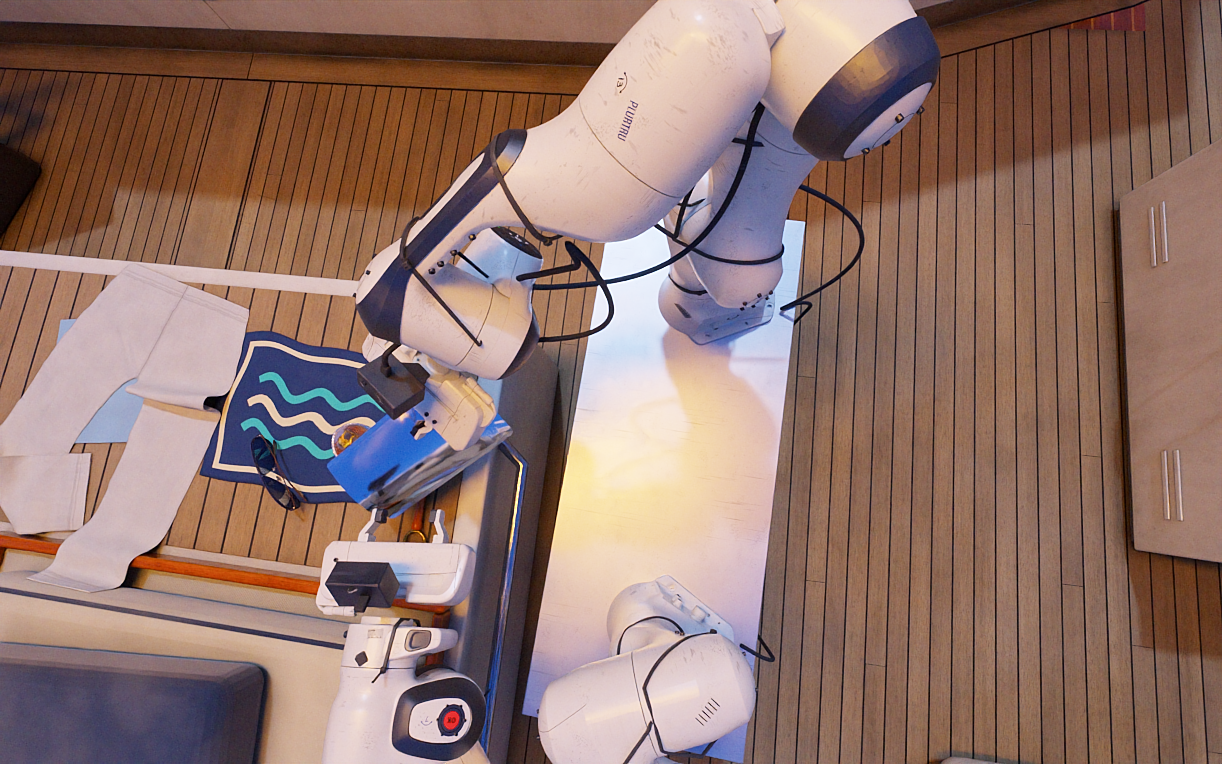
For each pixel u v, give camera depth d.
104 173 1.798
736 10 0.329
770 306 1.034
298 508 0.927
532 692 0.950
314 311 0.989
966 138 1.566
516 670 1.380
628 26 1.534
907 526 1.398
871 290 1.512
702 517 0.977
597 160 0.377
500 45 1.658
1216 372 1.163
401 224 1.672
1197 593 1.316
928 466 1.419
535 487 1.384
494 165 0.402
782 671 1.363
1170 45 1.563
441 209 0.440
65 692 0.686
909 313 1.492
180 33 1.770
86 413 0.986
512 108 1.710
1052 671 1.313
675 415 1.013
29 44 1.918
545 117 1.694
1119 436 1.392
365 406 0.948
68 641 0.798
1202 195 1.233
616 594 0.966
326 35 1.702
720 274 0.670
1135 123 1.532
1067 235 1.493
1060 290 1.469
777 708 1.350
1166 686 1.288
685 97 0.341
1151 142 1.518
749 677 0.597
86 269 1.051
